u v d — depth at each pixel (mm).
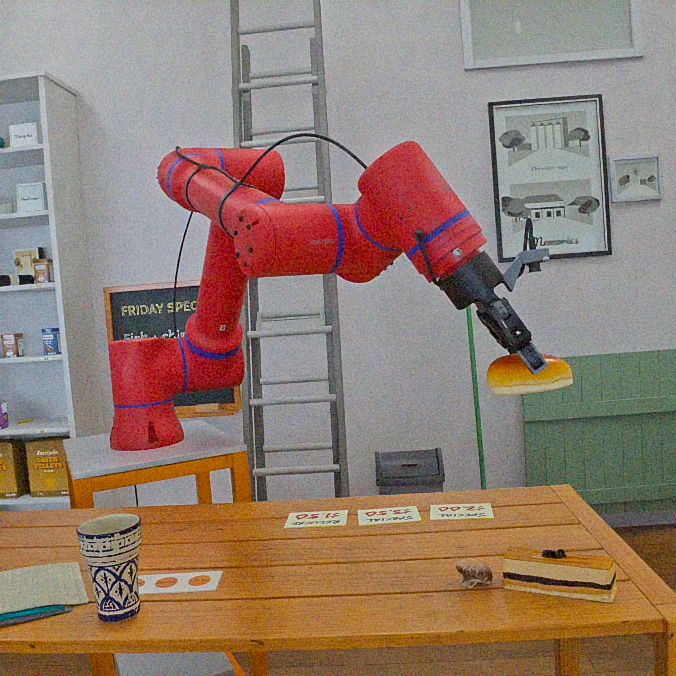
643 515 3124
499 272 826
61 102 3023
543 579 776
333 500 1213
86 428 3078
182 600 839
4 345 3000
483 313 831
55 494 3025
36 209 2964
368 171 819
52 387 3279
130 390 1666
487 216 3086
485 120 3055
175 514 1193
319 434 3214
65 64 3175
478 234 818
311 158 3124
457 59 3044
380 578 861
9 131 2958
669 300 3053
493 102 3022
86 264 3200
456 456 3175
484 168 3071
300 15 3080
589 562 761
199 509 1214
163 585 878
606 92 3007
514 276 829
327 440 3214
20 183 3218
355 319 3163
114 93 3168
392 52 3063
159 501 3296
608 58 2974
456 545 953
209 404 3169
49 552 1035
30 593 851
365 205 861
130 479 1515
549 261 3080
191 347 1704
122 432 1669
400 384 3170
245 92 2857
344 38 3074
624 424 2971
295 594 832
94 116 3182
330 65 3087
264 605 806
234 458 1625
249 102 2863
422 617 747
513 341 778
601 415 2954
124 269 3225
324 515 1127
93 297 3246
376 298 3149
